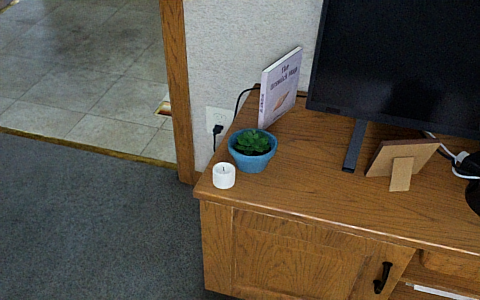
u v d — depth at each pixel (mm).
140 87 2218
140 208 1717
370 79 1038
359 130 1122
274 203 1041
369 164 1065
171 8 1253
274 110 1196
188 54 1363
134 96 2171
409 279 1142
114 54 2407
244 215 1081
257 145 1042
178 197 1755
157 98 2163
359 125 1124
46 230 1643
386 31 946
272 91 1133
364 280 1143
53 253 1578
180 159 1712
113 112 2089
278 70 1101
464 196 1064
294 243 1118
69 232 1638
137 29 2580
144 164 1871
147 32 2560
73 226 1656
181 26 1282
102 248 1595
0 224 1658
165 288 1495
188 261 1565
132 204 1729
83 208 1713
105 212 1701
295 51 1130
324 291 1236
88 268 1541
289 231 1079
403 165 1038
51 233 1634
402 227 1001
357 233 1012
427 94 1027
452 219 1018
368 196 1059
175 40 1326
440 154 1151
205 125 1559
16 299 1461
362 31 960
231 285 1352
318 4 1144
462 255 971
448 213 1029
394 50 972
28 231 1639
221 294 1483
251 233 1137
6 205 1717
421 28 922
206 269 1322
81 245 1602
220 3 1215
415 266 1167
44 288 1488
